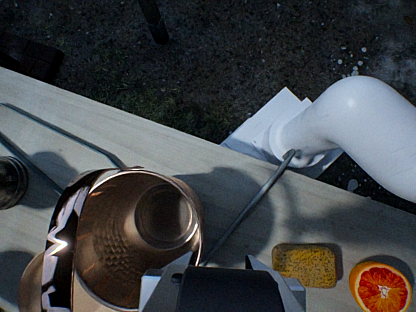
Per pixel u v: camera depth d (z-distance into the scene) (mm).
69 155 333
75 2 1247
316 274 266
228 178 319
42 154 335
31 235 317
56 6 1248
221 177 319
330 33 1160
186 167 323
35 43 1163
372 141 207
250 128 487
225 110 1120
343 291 291
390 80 1111
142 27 1207
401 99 201
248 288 58
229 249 305
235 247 305
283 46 1159
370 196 1033
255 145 476
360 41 1147
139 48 1189
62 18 1235
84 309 293
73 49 1204
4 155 337
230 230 299
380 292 254
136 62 1178
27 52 1157
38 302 283
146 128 334
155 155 328
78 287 297
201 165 323
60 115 343
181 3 1219
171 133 332
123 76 1169
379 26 1155
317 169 469
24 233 318
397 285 253
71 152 333
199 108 1127
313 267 267
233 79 1143
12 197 314
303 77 1130
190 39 1185
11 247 316
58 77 1183
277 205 311
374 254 297
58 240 98
